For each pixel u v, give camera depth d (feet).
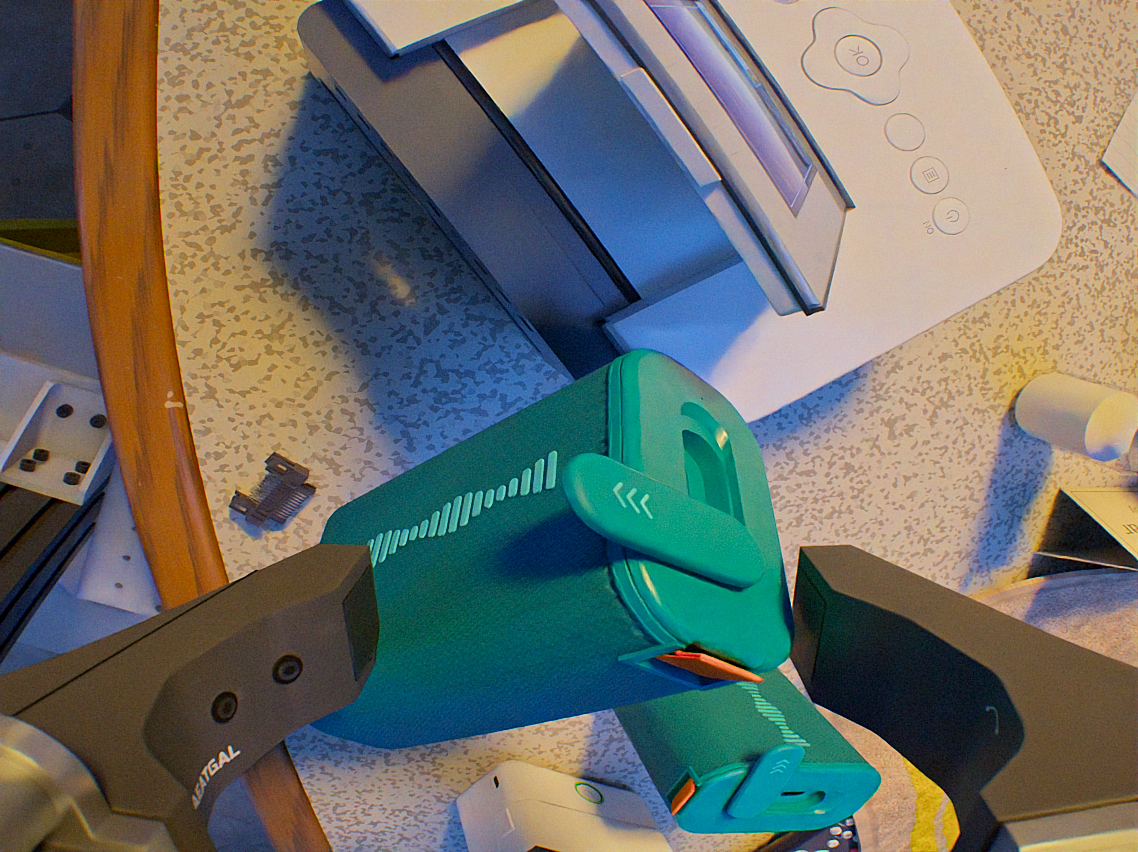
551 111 0.544
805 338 0.626
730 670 0.344
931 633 0.314
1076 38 0.838
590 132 0.556
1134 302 1.011
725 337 0.610
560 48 0.527
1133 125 0.904
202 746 0.287
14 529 1.198
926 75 0.566
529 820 0.889
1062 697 0.248
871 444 0.978
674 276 0.612
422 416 0.832
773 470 0.957
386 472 0.845
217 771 0.295
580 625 0.356
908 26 0.546
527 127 0.545
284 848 1.018
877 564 0.399
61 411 1.503
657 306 0.588
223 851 4.027
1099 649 1.185
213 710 0.296
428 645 0.409
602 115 0.553
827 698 0.377
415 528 0.491
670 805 0.765
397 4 0.464
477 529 0.446
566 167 0.562
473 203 0.555
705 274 0.602
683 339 0.602
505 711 0.420
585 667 0.366
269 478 0.816
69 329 1.504
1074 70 0.855
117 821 0.181
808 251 0.432
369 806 1.018
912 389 0.964
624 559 0.349
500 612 0.384
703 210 0.598
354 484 0.841
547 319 0.599
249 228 0.721
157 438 0.770
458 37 0.507
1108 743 0.213
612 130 0.559
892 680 0.340
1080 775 0.198
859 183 0.588
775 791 0.747
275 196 0.716
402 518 0.517
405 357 0.805
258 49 0.655
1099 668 0.266
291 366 0.780
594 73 0.539
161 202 0.690
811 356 0.633
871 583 0.373
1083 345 1.012
